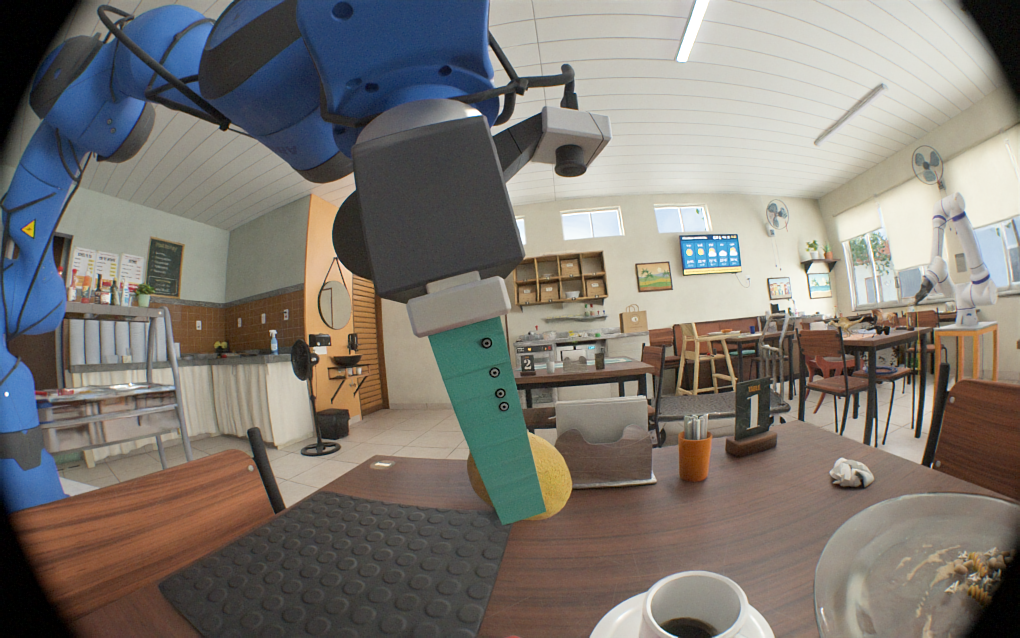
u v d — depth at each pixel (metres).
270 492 0.328
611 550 0.227
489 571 0.209
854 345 1.157
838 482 0.201
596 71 1.781
